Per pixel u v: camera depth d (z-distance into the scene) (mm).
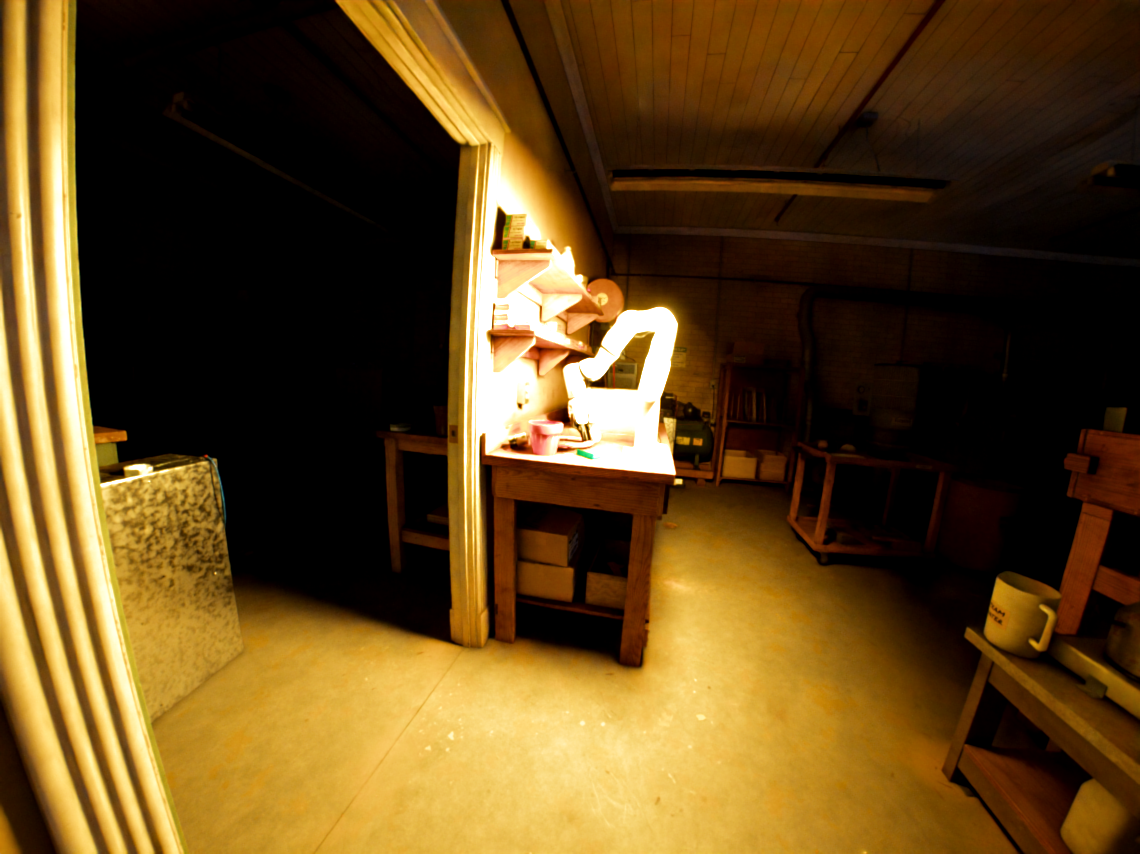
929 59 1674
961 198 2904
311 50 1781
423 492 3353
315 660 1278
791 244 4205
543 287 1799
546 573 1510
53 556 316
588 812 863
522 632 1589
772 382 4405
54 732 314
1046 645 735
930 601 1873
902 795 887
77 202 2389
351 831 762
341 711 1084
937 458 4154
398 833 772
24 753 291
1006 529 2058
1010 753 850
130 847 368
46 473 311
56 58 283
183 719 960
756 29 1670
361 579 1862
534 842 785
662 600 1908
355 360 5091
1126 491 886
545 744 1055
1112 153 2047
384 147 2888
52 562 316
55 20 277
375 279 5262
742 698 1259
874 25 1554
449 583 1927
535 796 895
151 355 2955
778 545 2634
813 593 1982
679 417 4514
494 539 1458
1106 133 1900
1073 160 2187
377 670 1276
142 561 929
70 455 328
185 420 3323
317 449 4626
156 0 1503
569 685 1304
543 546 1510
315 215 4277
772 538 2761
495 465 1365
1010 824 725
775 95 2105
